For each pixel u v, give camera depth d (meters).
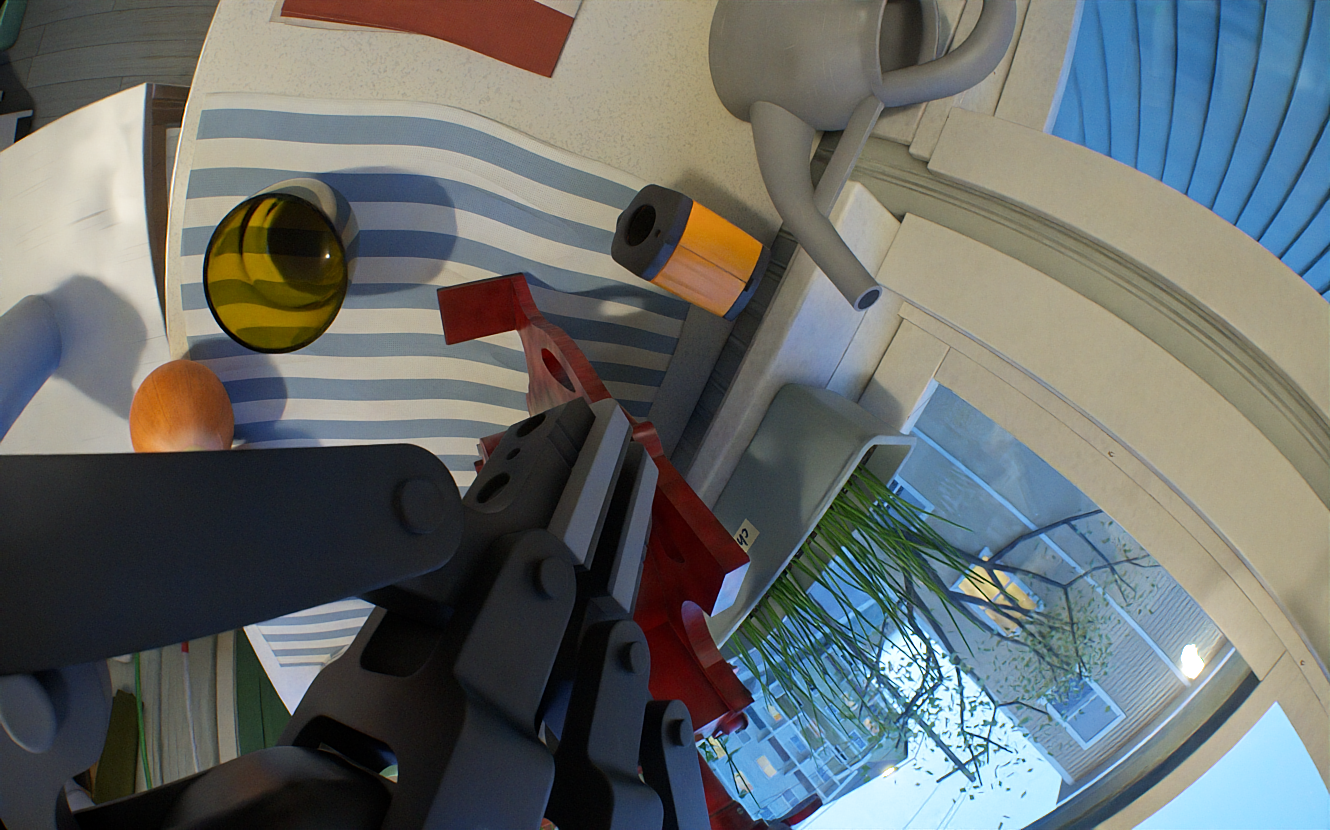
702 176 0.320
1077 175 0.177
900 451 0.316
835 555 0.353
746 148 0.323
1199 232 0.113
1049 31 0.203
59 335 0.127
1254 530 0.084
